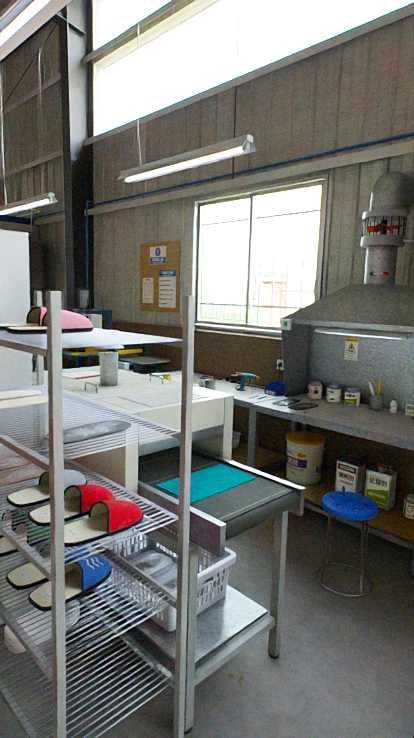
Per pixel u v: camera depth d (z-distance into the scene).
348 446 3.718
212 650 1.819
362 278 3.671
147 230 5.536
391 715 1.797
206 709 1.795
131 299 5.874
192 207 4.963
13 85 7.723
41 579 1.580
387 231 3.502
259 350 4.287
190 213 4.992
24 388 2.001
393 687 1.926
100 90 6.123
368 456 3.603
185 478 1.417
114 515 1.372
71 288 6.288
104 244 6.205
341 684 1.931
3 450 2.113
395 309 2.967
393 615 2.361
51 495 1.128
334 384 3.597
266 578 2.634
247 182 4.283
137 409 1.855
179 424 1.962
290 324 3.453
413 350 3.264
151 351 5.439
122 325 5.816
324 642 2.161
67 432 1.368
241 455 4.060
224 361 4.614
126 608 2.040
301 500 1.855
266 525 3.245
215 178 4.615
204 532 1.588
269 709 1.804
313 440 3.452
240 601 2.108
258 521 1.672
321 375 3.805
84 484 1.687
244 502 1.739
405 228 3.142
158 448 1.897
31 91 7.090
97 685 1.890
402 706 1.838
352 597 2.492
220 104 4.572
